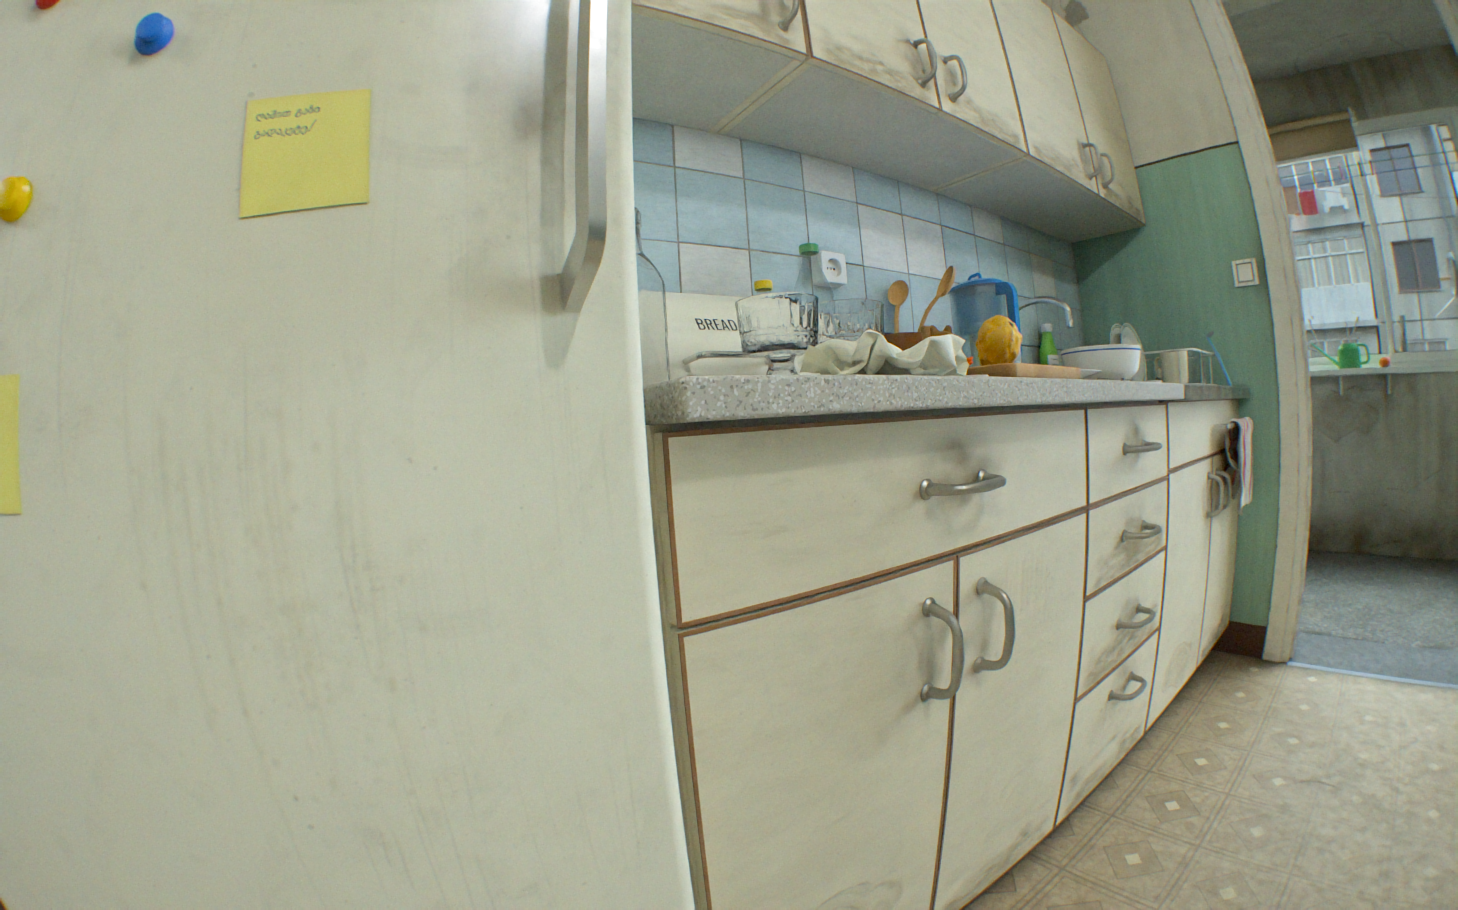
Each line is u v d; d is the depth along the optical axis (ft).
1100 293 5.732
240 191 0.750
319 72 0.802
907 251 4.369
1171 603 3.290
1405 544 5.373
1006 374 1.997
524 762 1.041
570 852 1.081
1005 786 2.194
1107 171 4.555
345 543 0.882
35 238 0.518
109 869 0.534
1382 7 3.261
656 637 1.202
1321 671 3.597
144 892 0.570
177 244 0.696
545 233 1.063
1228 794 2.642
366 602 0.899
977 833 2.109
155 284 0.680
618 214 1.140
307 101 0.795
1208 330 4.692
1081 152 4.251
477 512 1.008
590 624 1.121
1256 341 4.252
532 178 1.044
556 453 1.086
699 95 2.977
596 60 0.911
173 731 0.679
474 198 0.987
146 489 0.685
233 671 0.759
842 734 1.652
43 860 0.433
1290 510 4.028
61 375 0.581
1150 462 2.928
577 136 0.966
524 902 1.018
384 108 0.880
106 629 0.624
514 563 1.044
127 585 0.656
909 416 1.777
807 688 1.576
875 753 1.733
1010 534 2.136
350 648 0.879
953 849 2.022
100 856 0.528
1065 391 2.071
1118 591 2.711
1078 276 5.943
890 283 4.258
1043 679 2.294
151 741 0.650
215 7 0.653
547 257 1.067
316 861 0.798
